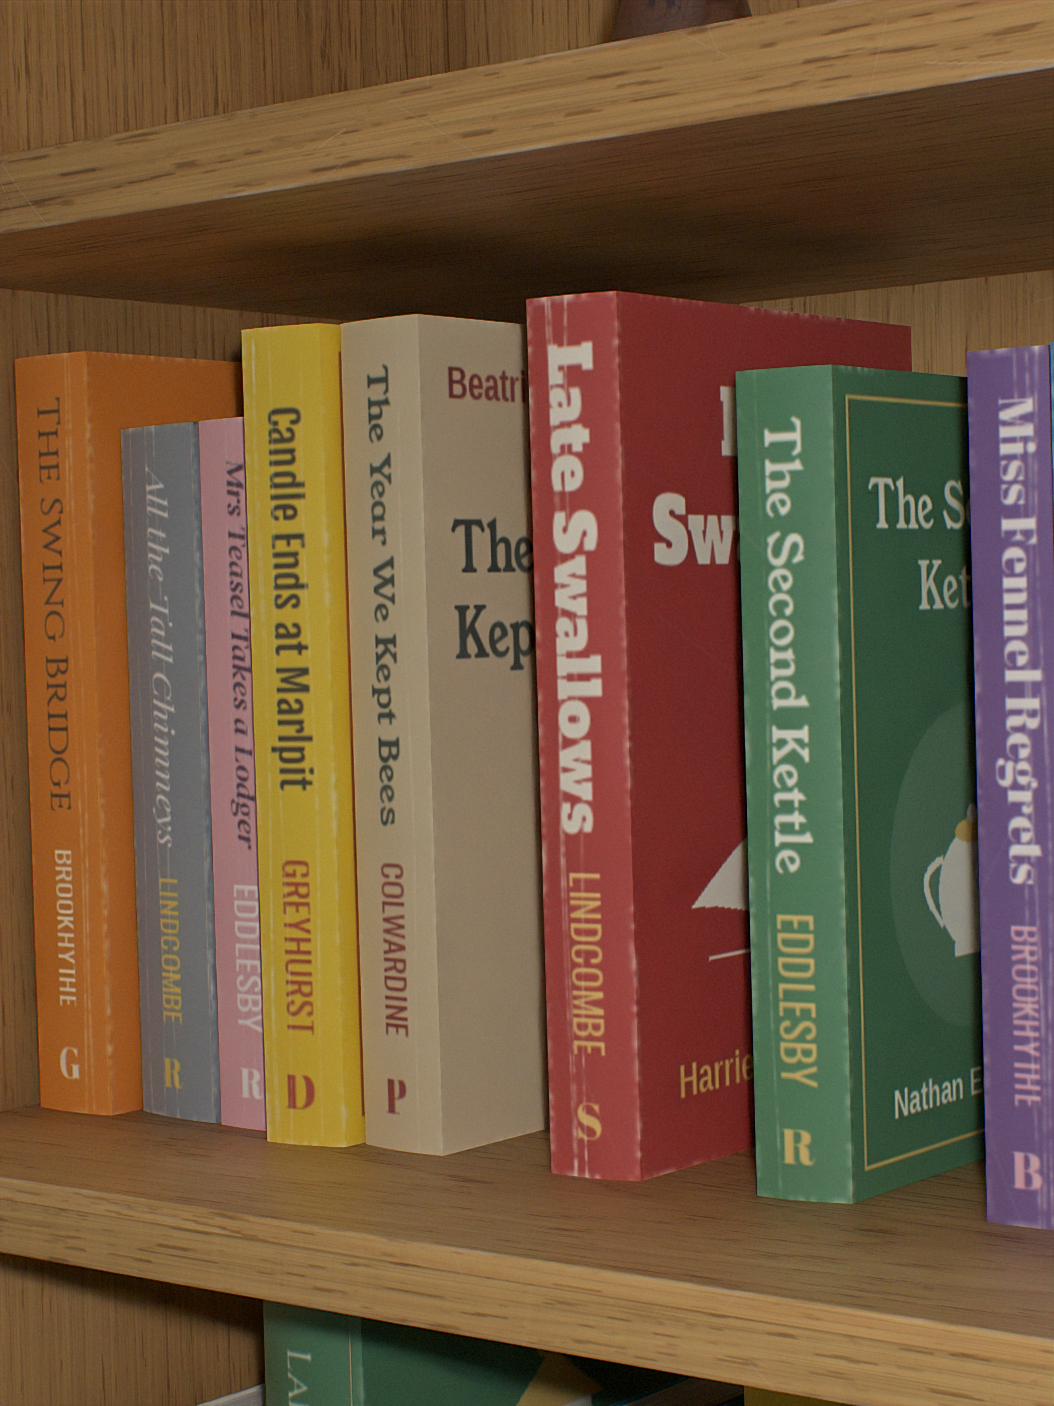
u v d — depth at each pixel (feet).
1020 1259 1.783
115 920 2.401
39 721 2.427
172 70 2.608
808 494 1.953
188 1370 2.620
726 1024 2.148
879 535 1.992
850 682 1.961
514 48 2.900
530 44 2.887
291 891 2.234
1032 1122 1.868
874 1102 1.985
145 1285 2.577
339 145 1.884
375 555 2.193
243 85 2.682
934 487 2.052
